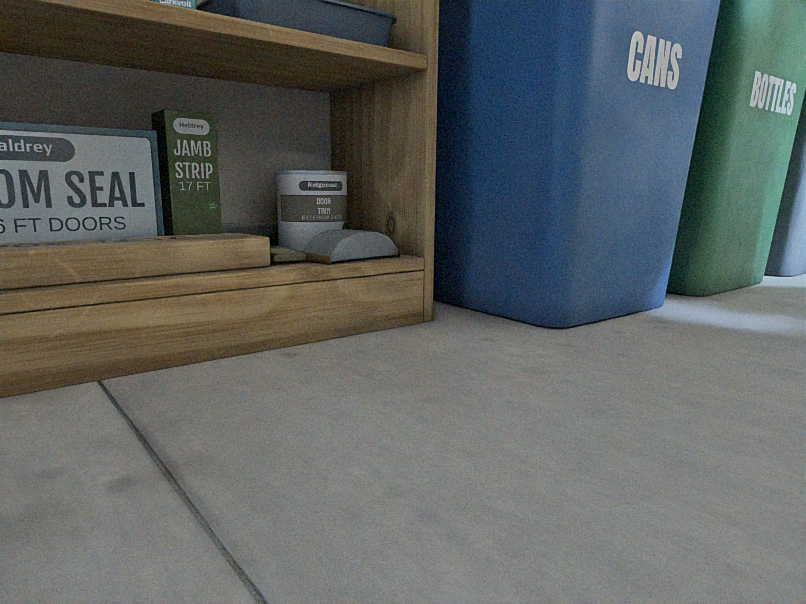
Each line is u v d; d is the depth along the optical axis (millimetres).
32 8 526
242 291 669
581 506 364
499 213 856
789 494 381
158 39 634
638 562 310
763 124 1070
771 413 520
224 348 667
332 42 687
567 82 730
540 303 822
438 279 999
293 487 384
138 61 747
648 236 899
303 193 821
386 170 883
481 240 897
